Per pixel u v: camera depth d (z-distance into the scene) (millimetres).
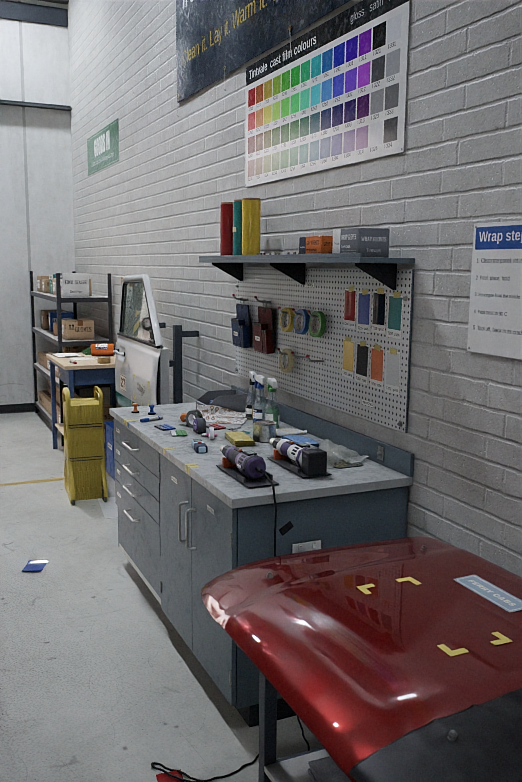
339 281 3303
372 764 1380
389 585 2015
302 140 3555
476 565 2180
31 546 4607
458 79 2547
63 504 5415
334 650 1700
